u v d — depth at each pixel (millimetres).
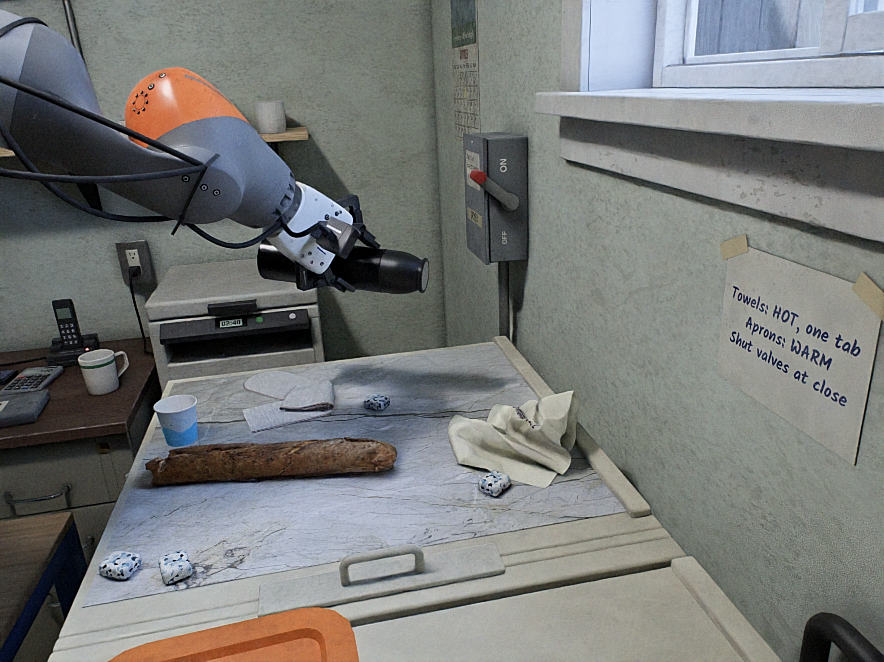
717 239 731
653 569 745
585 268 1094
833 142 494
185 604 711
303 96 2042
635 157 864
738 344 713
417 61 2077
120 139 715
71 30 1851
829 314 582
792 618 682
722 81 856
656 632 648
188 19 1916
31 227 2007
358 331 2323
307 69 2020
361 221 1013
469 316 1983
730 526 770
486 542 782
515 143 1293
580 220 1092
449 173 2031
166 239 2095
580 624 661
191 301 1741
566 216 1149
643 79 1019
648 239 880
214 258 2144
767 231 651
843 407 579
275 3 1947
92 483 1685
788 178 597
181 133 752
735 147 665
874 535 565
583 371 1153
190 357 1826
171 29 1915
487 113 1554
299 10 1965
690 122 668
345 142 2111
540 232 1288
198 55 1950
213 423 1087
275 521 836
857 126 471
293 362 1849
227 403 1154
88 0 1853
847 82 666
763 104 562
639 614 670
